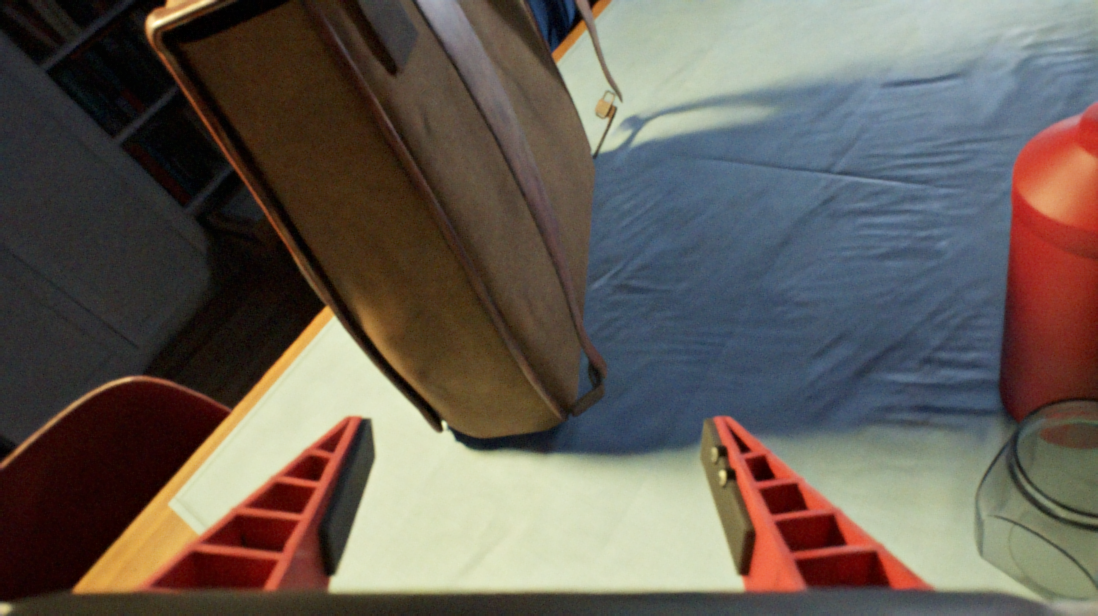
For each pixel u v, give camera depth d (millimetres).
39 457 809
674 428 535
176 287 2325
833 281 563
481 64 407
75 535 845
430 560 544
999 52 652
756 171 677
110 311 2182
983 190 563
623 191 735
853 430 481
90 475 842
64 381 2127
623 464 532
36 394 2077
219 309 2389
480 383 512
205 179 2384
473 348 486
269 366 2080
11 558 809
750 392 529
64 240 2059
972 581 399
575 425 572
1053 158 318
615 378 586
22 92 1919
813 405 503
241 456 703
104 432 836
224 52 361
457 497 572
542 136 615
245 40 355
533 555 513
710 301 599
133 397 831
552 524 523
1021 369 403
